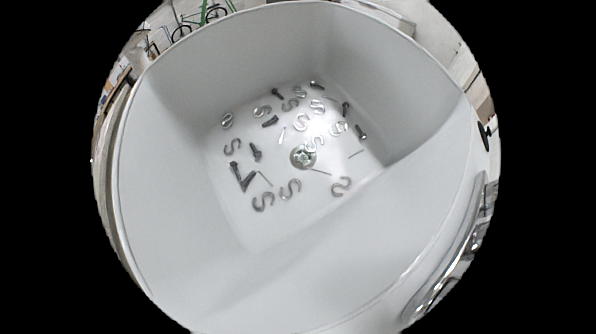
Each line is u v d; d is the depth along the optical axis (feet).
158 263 0.248
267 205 1.232
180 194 0.713
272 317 0.171
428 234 0.174
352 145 1.417
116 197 0.187
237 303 0.266
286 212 1.210
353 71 1.308
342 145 1.419
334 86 1.685
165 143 0.760
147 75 0.551
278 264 0.573
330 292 0.212
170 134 0.869
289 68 1.542
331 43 1.282
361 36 0.913
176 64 0.742
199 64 0.908
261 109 1.558
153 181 0.505
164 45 6.695
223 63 1.058
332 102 1.609
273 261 0.653
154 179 0.520
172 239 0.434
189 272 0.380
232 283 0.470
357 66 1.217
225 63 1.071
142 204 0.352
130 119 0.393
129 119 0.383
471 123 0.270
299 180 1.308
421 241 0.176
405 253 0.186
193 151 1.185
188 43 0.663
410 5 1.607
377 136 1.445
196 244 0.585
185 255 0.445
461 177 0.198
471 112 0.303
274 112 1.566
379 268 0.202
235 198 1.250
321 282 0.274
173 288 0.211
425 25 1.924
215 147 1.434
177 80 0.872
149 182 0.468
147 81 0.577
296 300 0.228
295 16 0.941
